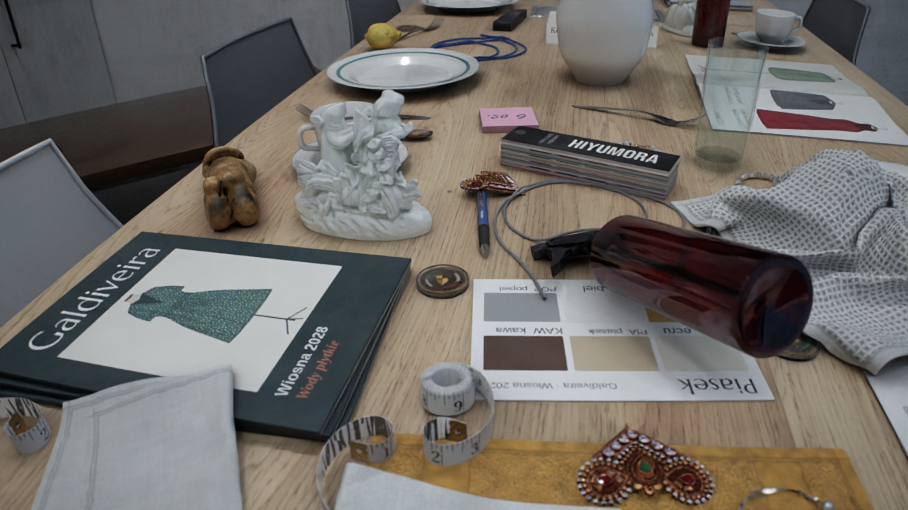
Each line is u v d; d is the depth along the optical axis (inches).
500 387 17.37
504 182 27.85
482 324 19.78
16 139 69.67
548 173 29.16
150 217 26.53
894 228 20.34
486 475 14.70
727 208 24.28
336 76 40.92
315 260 22.17
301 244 24.31
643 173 26.77
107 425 15.99
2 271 25.95
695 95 39.22
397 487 13.36
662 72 43.69
